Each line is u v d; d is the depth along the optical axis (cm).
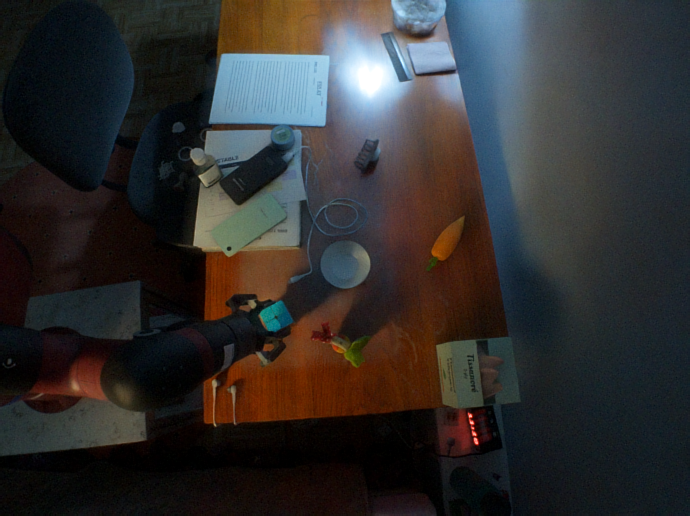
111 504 94.2
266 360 64.5
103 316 90.3
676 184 44.7
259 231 77.9
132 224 160.6
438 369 75.0
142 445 137.0
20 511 89.5
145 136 124.3
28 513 86.7
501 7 86.3
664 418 47.8
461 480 90.2
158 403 44.9
